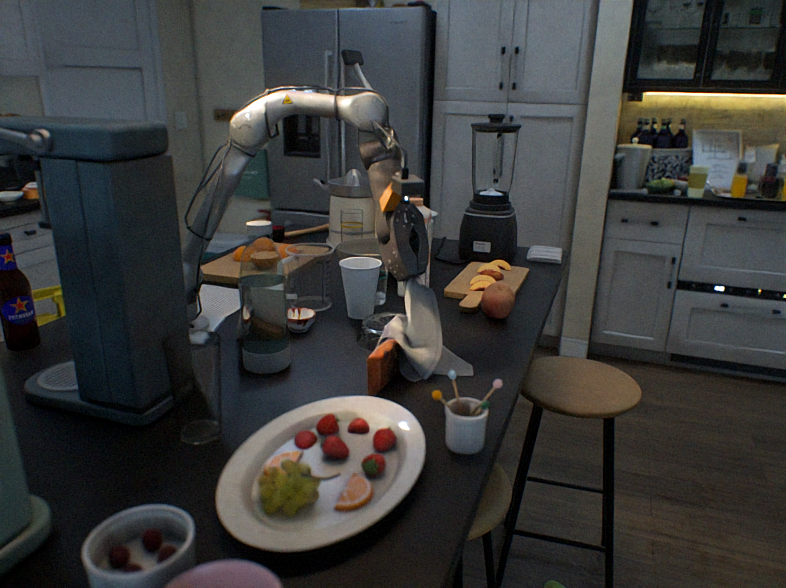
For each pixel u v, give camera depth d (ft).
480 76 10.372
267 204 14.833
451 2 10.177
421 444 2.854
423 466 2.827
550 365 5.898
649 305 10.554
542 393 5.353
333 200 6.320
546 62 9.958
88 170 2.692
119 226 2.753
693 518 7.092
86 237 2.824
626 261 10.465
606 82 9.583
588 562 6.411
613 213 10.282
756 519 7.093
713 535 6.828
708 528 6.935
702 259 10.047
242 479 2.604
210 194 3.890
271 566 2.231
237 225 15.309
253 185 14.552
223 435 3.044
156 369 3.106
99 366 3.040
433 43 10.641
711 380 10.435
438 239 6.913
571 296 10.783
